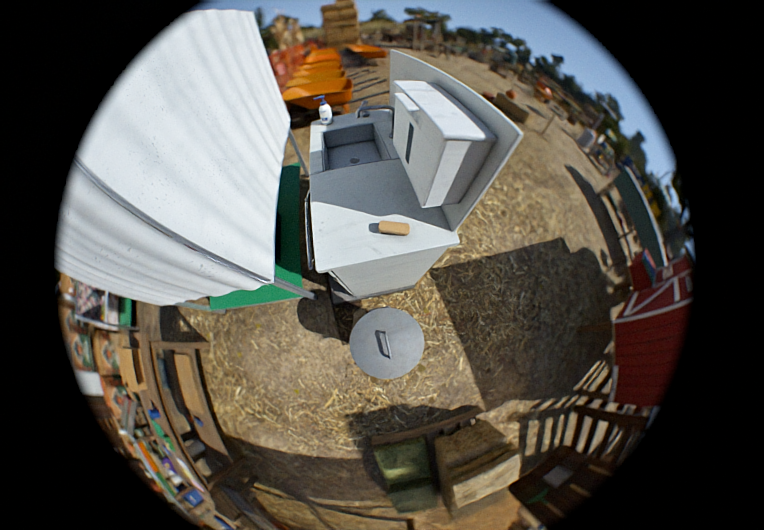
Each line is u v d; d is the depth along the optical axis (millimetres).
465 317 1324
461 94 274
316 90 1767
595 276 1341
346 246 568
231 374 1190
